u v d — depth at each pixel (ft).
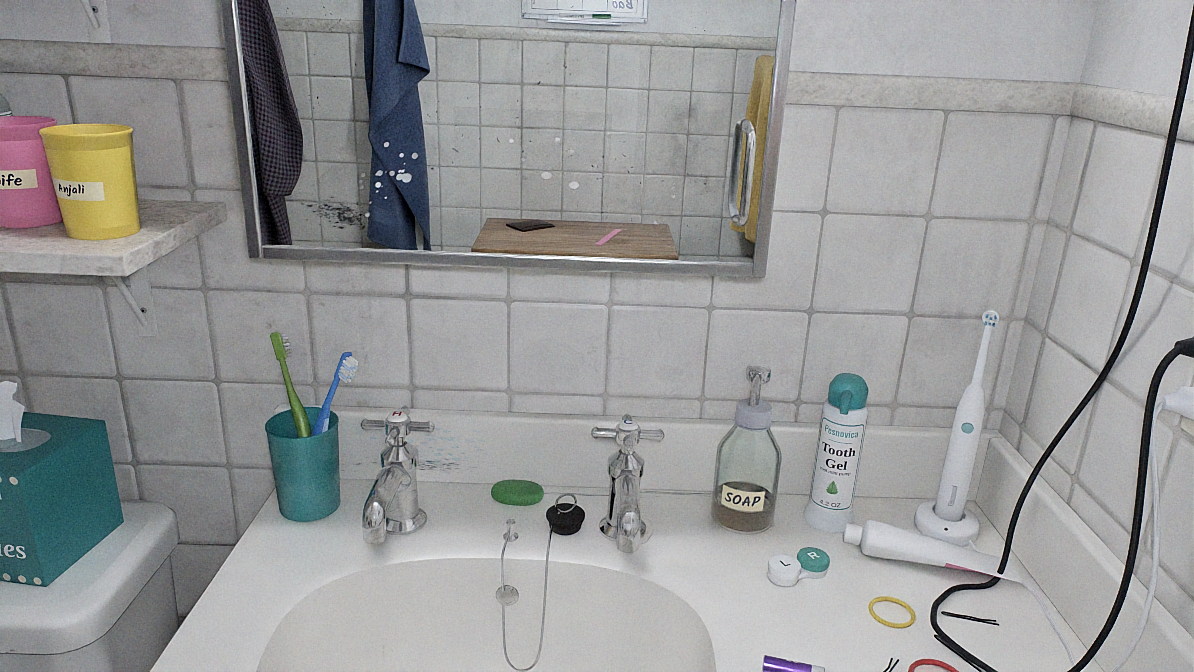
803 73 2.680
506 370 3.064
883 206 2.847
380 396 3.102
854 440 2.836
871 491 3.161
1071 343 2.695
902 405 3.111
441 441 3.090
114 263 2.238
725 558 2.786
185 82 2.708
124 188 2.349
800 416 3.128
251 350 3.038
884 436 3.079
